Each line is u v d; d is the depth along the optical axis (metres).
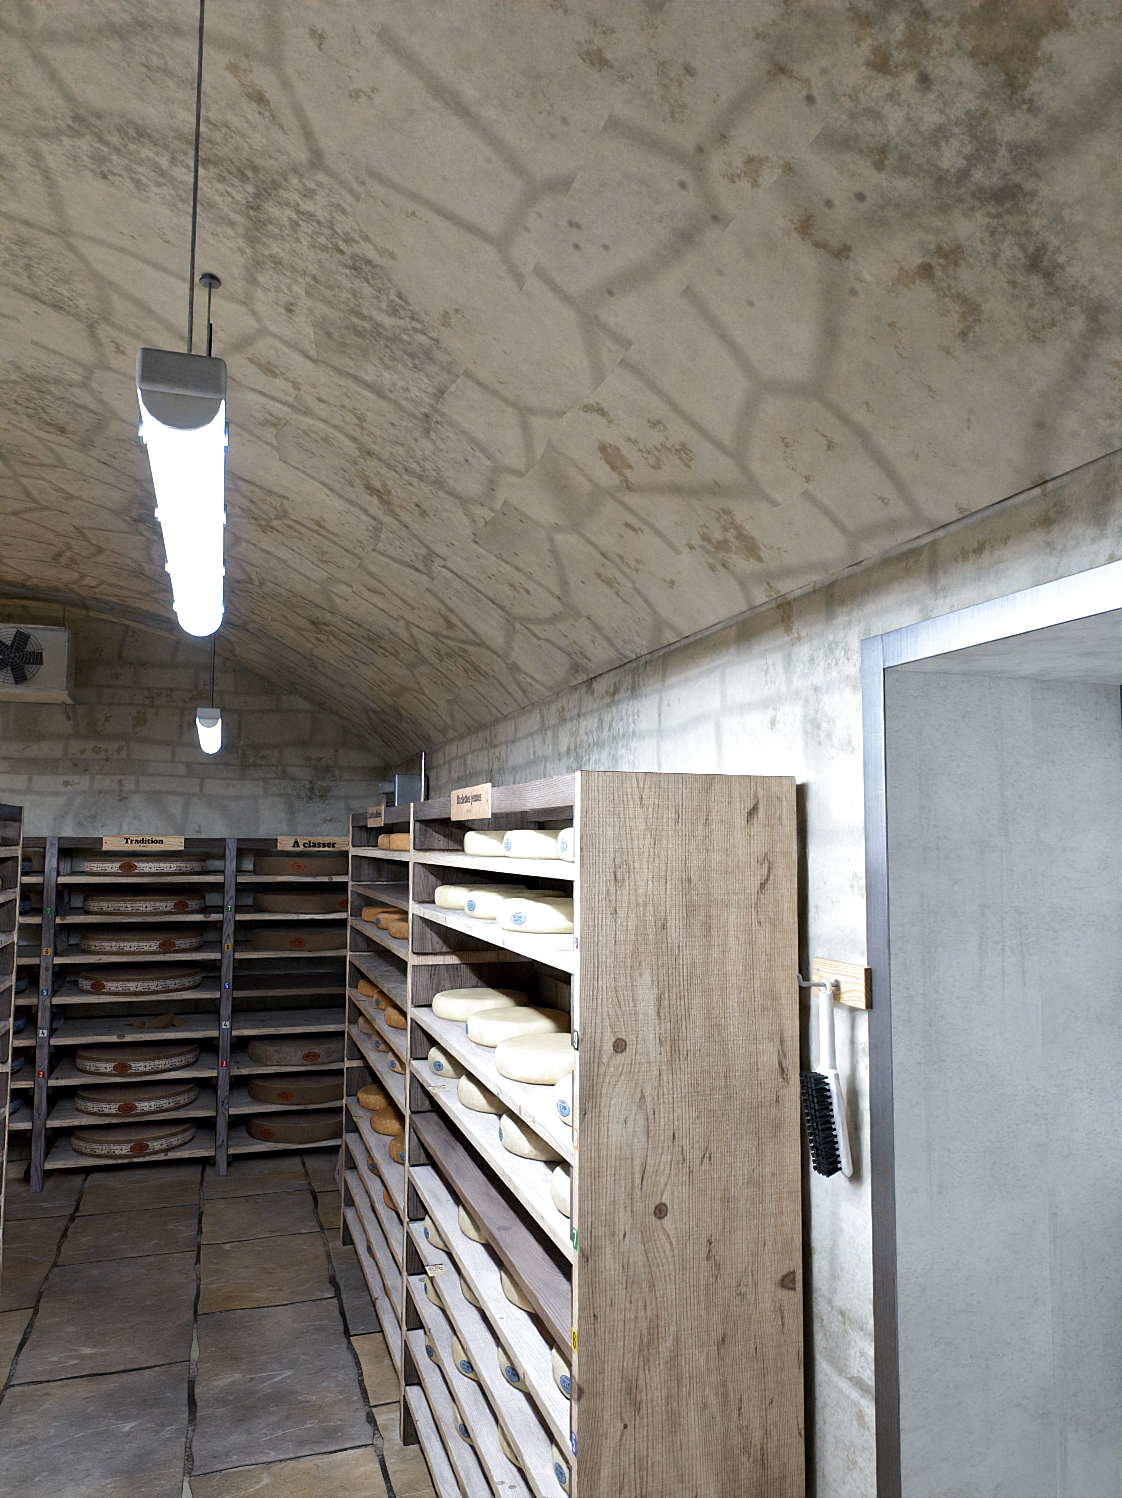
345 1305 4.163
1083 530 1.343
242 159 1.748
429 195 1.639
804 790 1.970
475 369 2.044
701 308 1.551
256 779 6.607
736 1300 1.826
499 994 3.182
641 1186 1.788
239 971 6.483
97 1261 4.592
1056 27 0.967
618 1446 1.740
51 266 2.326
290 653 5.529
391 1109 4.367
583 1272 1.744
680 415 1.799
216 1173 5.741
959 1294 1.679
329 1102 5.964
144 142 1.796
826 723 1.904
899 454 1.547
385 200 1.698
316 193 1.758
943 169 1.149
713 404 1.721
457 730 4.770
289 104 1.576
